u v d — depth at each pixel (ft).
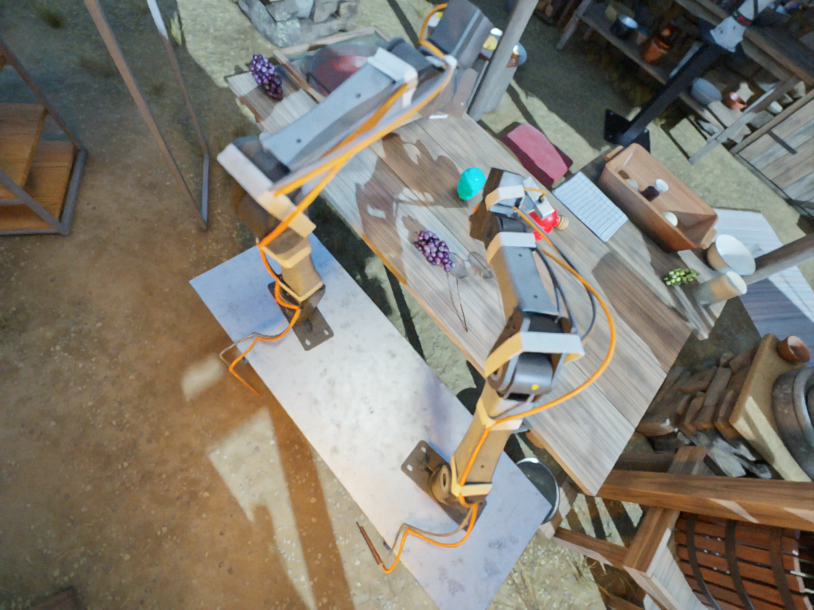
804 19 7.883
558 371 1.466
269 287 2.521
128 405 3.943
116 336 4.217
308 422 2.229
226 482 3.859
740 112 9.227
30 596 3.103
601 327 3.011
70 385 3.886
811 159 8.962
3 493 3.359
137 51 6.300
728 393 4.431
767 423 4.005
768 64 7.383
